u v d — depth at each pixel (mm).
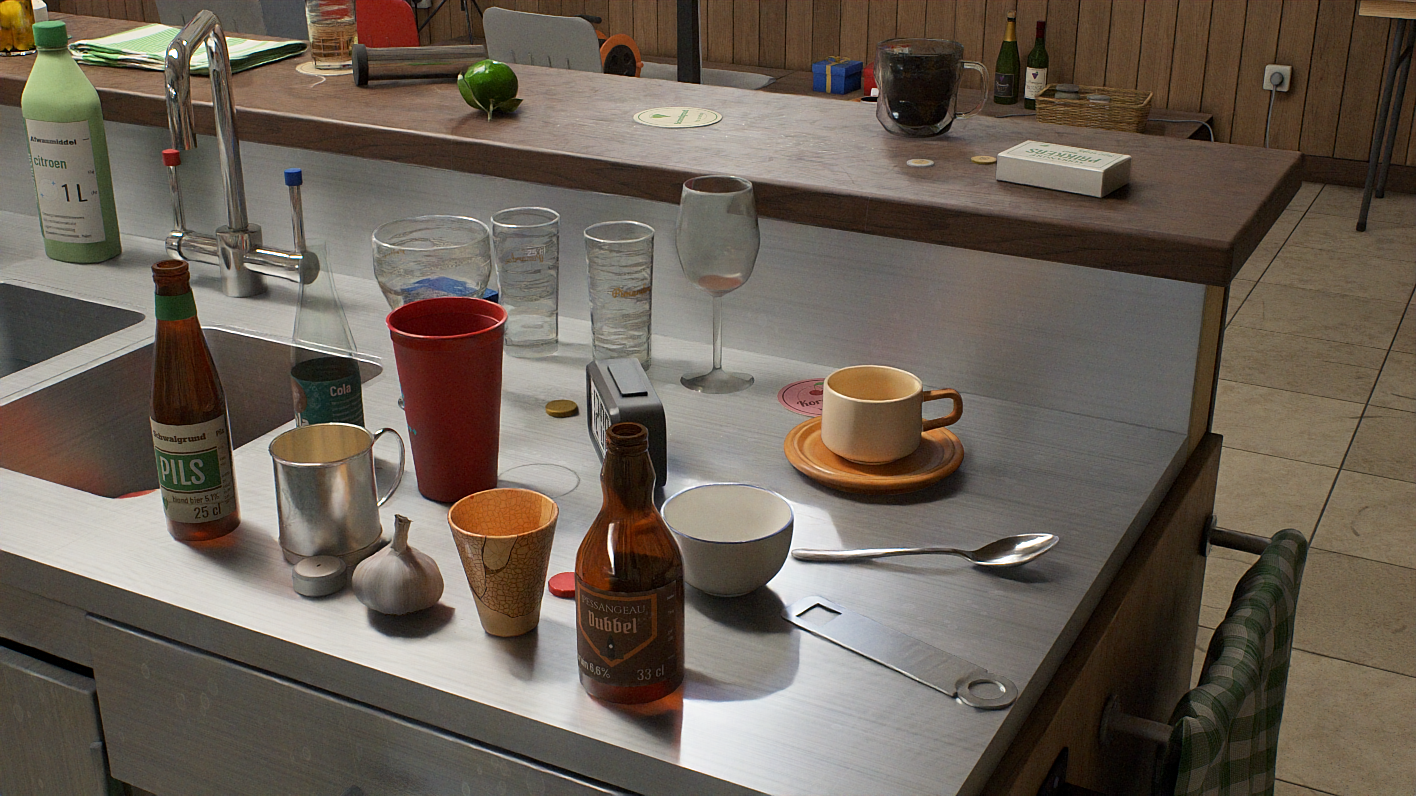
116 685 1214
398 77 1895
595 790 1014
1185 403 1412
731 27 6458
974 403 1486
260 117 1786
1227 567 3072
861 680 1059
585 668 1035
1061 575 1189
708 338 1623
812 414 1458
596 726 1010
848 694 1044
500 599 1088
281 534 1200
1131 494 1312
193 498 1219
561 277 1682
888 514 1279
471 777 1064
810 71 6363
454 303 1311
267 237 1860
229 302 1739
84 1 8080
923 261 1483
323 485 1167
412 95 1850
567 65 4037
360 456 1178
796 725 1012
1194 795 1189
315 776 1140
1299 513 3280
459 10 7042
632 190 1590
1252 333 4237
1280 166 1562
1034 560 1210
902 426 1316
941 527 1259
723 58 6522
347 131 1735
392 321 1275
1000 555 1209
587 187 1614
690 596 1160
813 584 1176
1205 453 1458
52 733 1276
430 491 1297
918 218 1458
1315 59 5478
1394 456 3533
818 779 960
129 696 1211
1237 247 1351
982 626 1122
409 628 1119
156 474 1670
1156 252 1366
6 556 1224
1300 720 2604
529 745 1028
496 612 1096
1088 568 1198
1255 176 1528
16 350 1834
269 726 1145
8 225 2001
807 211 1508
